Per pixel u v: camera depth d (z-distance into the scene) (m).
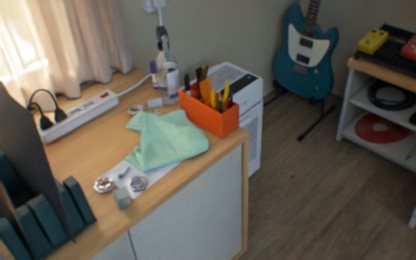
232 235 1.436
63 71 1.220
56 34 1.143
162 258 1.163
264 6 1.954
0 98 0.808
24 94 1.242
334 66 2.209
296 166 1.897
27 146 0.828
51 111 1.235
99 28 1.237
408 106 1.786
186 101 1.212
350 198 1.743
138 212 0.995
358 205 1.713
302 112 2.192
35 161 0.837
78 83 1.261
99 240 0.940
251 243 1.600
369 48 1.647
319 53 1.945
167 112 1.285
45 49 1.213
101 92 1.317
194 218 1.196
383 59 1.637
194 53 1.743
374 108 1.792
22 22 1.058
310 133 2.063
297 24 1.980
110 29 1.390
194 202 1.157
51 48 1.196
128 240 1.011
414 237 1.586
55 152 1.170
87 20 1.200
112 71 1.473
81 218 0.973
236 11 1.822
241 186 1.323
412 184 1.785
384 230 1.616
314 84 2.020
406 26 1.829
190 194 1.124
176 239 1.174
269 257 1.550
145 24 1.488
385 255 1.534
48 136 1.185
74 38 1.261
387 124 1.984
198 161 1.116
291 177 1.848
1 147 1.025
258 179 1.848
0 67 1.071
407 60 1.682
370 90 1.882
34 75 1.155
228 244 1.444
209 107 1.146
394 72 1.621
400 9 1.811
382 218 1.659
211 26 1.747
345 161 1.907
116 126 1.245
